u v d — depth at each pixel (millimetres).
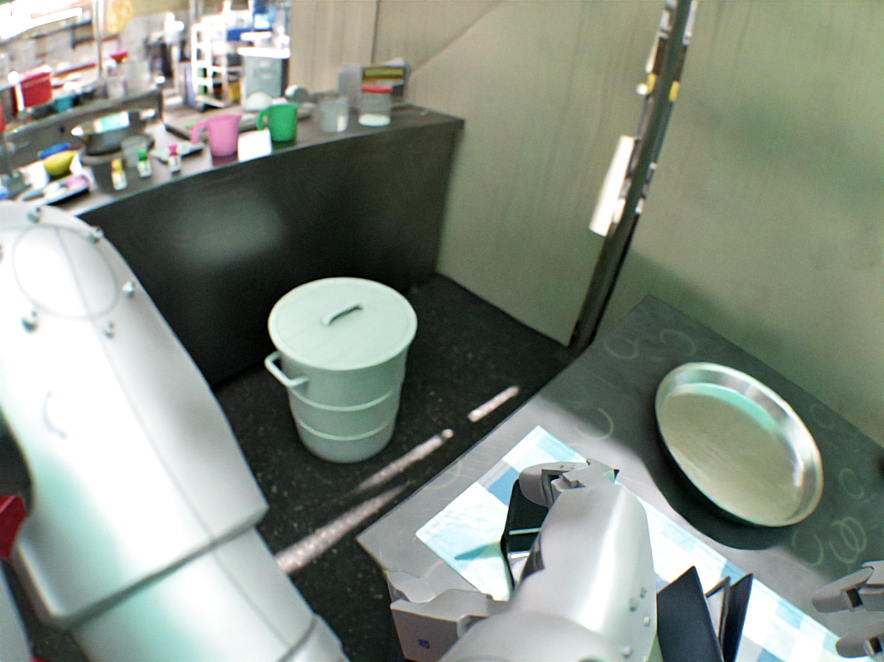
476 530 447
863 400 1036
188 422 94
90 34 5971
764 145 1016
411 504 464
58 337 73
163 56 7283
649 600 146
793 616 358
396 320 1212
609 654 95
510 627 105
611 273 1590
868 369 998
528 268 1833
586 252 1632
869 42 649
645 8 1064
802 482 515
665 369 690
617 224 1494
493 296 2024
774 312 1189
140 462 76
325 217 1412
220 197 1088
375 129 1365
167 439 85
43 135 1699
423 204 1750
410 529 441
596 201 1512
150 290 1051
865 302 957
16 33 4657
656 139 1271
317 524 1173
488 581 403
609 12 1152
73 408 70
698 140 1151
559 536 145
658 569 420
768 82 919
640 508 163
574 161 1504
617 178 1420
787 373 1229
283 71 3262
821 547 431
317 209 1370
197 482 85
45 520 60
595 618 110
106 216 836
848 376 1059
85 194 855
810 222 1007
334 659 88
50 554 59
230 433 111
